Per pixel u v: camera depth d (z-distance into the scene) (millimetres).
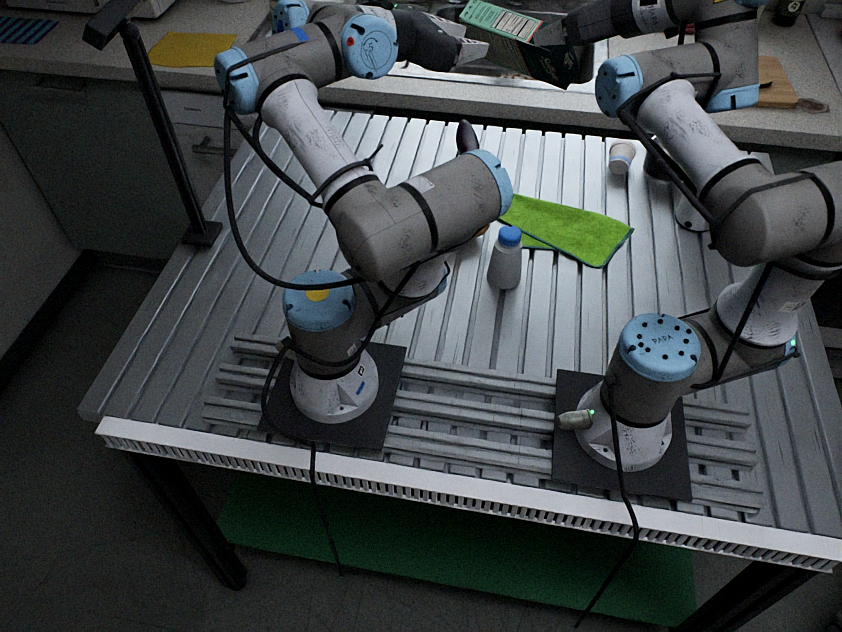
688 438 879
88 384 2072
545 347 1021
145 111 1746
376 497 1563
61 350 2163
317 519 1528
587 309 1073
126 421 942
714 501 838
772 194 539
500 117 1508
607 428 813
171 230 2102
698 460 878
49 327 2226
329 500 1559
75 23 1761
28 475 1864
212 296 1099
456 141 1342
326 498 1563
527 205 1240
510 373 952
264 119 628
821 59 1599
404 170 1325
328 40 640
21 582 1667
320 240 1206
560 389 926
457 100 1496
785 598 1625
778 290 662
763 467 895
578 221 1205
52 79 1724
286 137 617
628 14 742
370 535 1502
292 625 1593
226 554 1515
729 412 911
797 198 539
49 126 1855
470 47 825
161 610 1619
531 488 868
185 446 914
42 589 1655
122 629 1590
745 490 832
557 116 1478
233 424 922
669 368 699
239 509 1546
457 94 1507
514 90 1516
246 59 605
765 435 915
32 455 1907
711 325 749
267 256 1179
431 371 956
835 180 551
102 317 2258
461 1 1814
